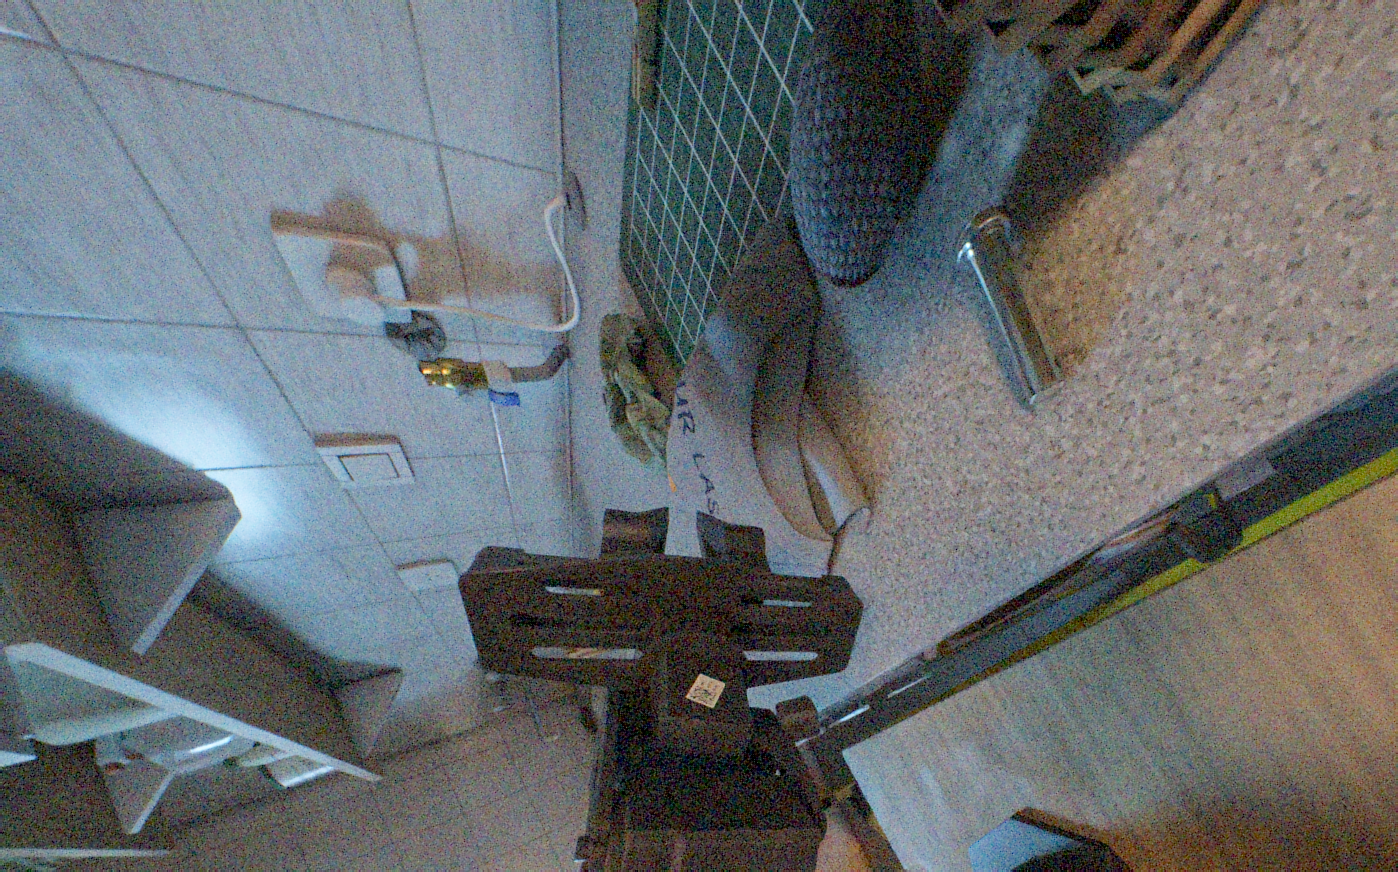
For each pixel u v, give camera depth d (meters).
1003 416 0.221
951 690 0.751
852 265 0.213
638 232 0.399
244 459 0.583
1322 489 0.671
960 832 0.515
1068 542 0.218
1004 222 0.183
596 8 0.344
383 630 1.016
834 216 0.200
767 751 0.162
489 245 0.506
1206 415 0.166
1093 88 0.133
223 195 0.393
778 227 0.274
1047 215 0.181
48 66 0.312
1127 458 0.189
